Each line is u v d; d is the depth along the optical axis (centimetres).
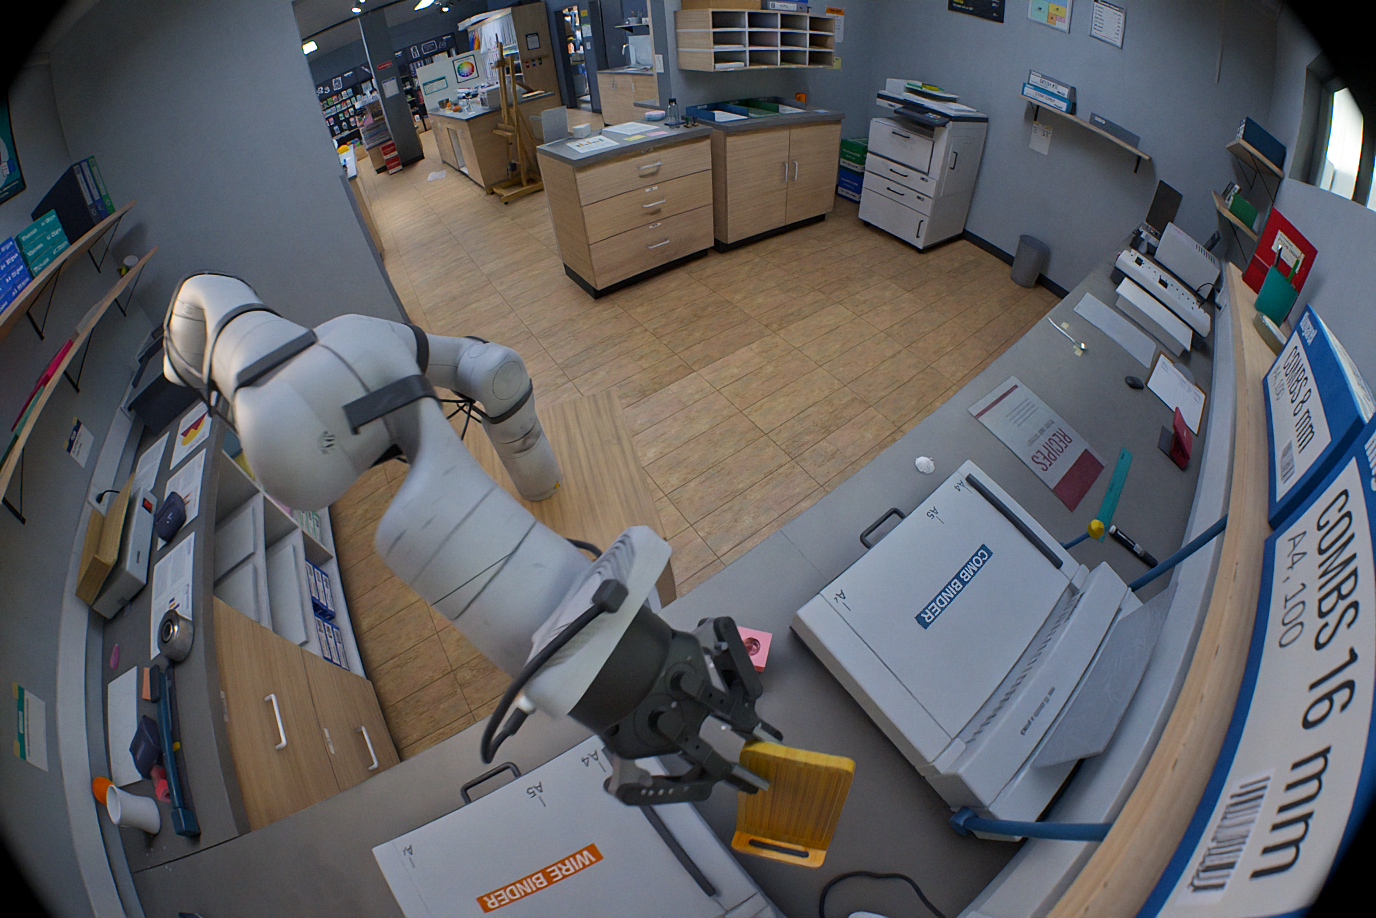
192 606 66.5
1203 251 115.4
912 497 73.8
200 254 133.1
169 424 109.1
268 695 77.3
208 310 23.1
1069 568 55.1
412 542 18.8
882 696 49.1
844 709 55.3
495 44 646.3
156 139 79.1
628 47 486.9
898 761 50.0
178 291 24.8
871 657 52.2
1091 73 141.0
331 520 188.5
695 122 221.2
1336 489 7.5
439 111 453.9
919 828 44.0
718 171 250.0
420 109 790.4
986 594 54.9
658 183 231.8
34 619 31.1
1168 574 57.3
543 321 263.2
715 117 233.5
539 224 353.7
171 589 68.6
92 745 35.3
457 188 460.3
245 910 30.5
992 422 82.0
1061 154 200.1
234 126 107.4
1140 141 142.6
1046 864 28.1
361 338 19.2
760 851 28.6
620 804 44.1
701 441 200.8
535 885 38.0
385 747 115.2
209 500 86.1
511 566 20.3
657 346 240.6
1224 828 5.6
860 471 77.6
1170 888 6.0
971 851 40.3
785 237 309.1
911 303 255.9
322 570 154.6
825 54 226.6
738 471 190.4
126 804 28.2
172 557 74.1
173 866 29.6
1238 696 10.7
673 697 24.9
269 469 16.0
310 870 39.4
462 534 19.6
